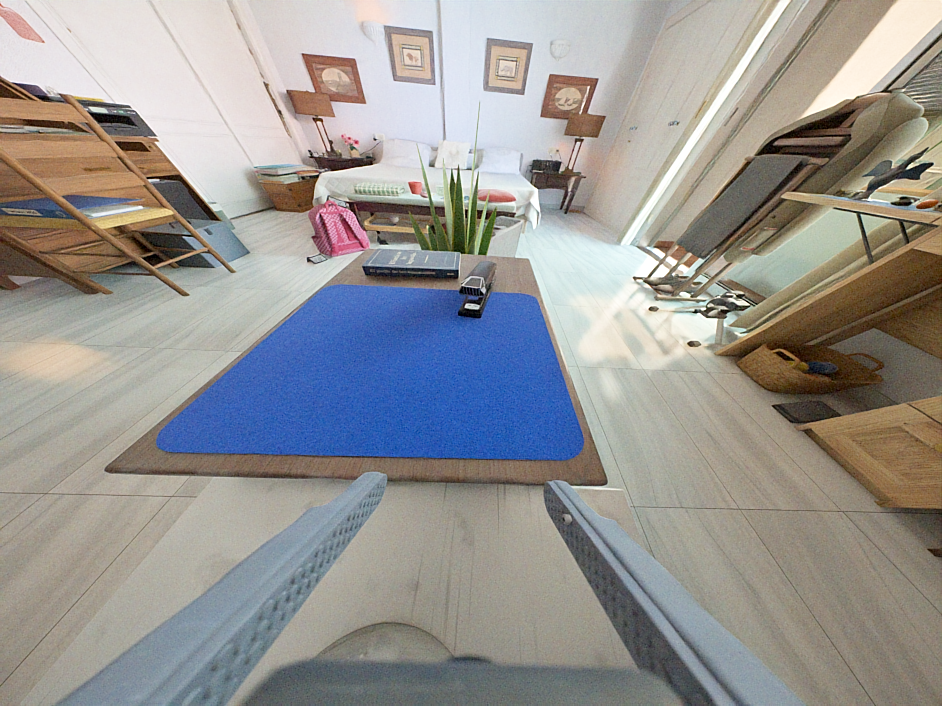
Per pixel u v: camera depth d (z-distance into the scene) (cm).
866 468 68.0
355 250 186.1
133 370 87.1
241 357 26.9
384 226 192.9
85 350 93.1
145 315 112.0
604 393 92.0
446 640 16.4
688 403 90.7
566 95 275.6
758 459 75.0
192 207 176.1
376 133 309.2
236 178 237.6
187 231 136.4
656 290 160.0
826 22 133.0
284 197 256.9
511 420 22.6
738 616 48.6
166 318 111.2
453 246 75.2
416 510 22.1
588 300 149.6
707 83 178.4
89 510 55.5
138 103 167.7
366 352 28.5
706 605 49.5
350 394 23.7
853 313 87.2
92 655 15.2
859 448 69.5
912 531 62.2
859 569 55.5
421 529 21.1
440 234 69.0
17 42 120.4
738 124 167.2
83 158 115.6
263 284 140.9
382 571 18.9
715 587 51.7
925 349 81.7
